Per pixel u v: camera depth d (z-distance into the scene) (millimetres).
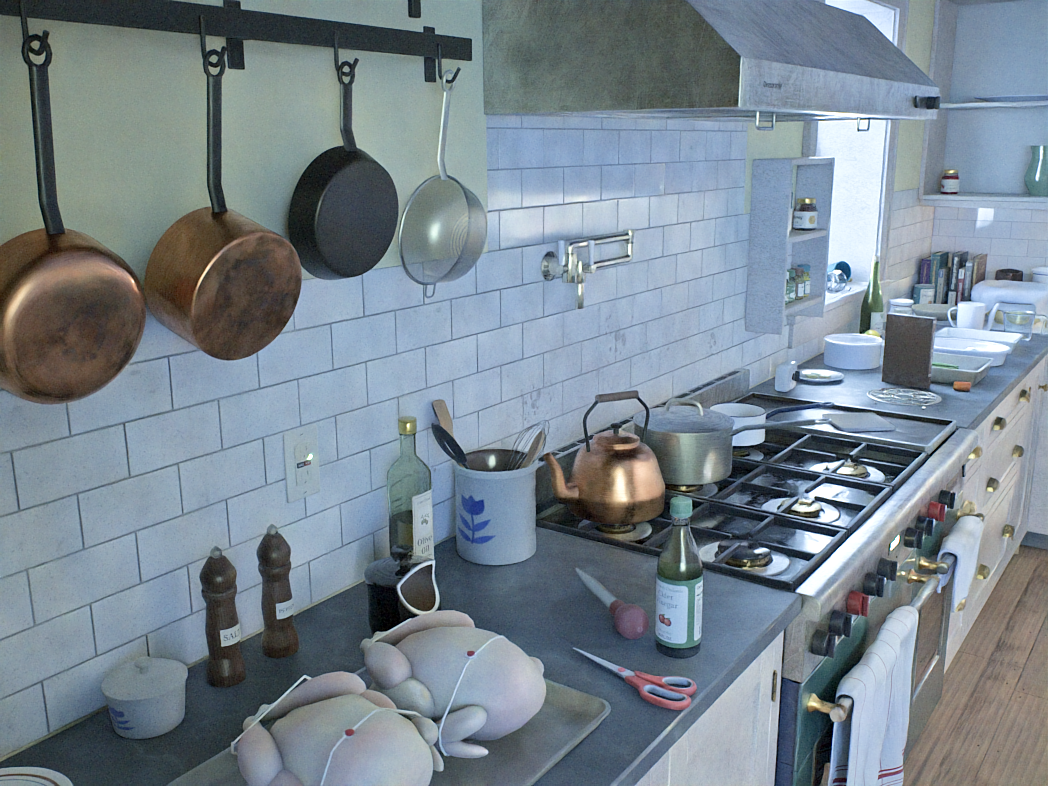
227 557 1498
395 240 1704
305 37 1385
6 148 1151
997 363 3354
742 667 1490
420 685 1231
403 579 1503
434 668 1238
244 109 1414
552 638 1537
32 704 1271
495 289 1956
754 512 2029
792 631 1712
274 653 1480
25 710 1265
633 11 1639
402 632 1359
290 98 1479
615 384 2400
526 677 1225
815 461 2485
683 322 2657
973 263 4359
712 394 2764
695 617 1458
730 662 1462
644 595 1681
